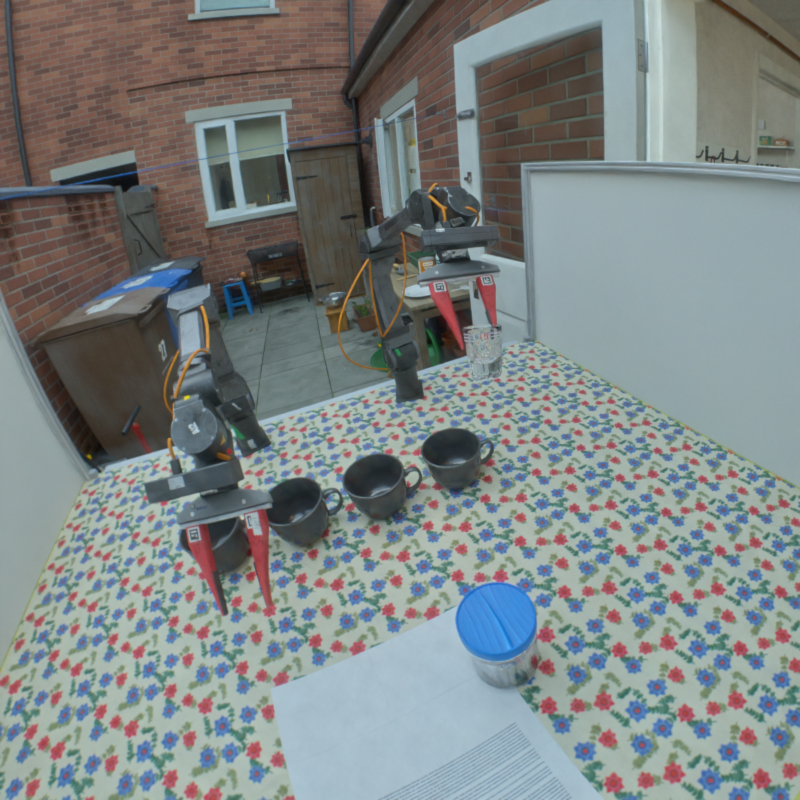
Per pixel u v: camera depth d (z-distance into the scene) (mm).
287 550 503
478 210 599
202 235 3780
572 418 878
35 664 177
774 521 544
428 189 643
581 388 998
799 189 513
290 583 446
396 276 2287
